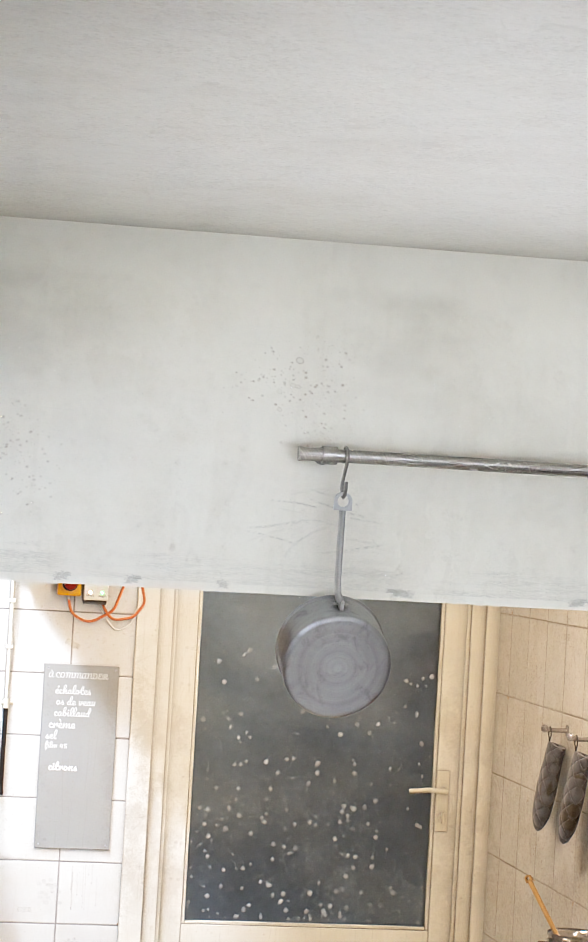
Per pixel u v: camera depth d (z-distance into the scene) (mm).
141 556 2905
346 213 2675
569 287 2999
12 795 7386
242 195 2576
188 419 2916
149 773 7445
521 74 1813
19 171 2491
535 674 7198
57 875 7407
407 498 2961
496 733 7600
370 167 2324
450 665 7646
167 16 1677
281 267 2938
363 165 2314
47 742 7397
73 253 2895
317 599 2899
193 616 7508
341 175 2388
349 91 1925
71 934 7412
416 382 2965
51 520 2887
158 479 2909
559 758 6782
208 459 2920
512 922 7285
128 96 2006
